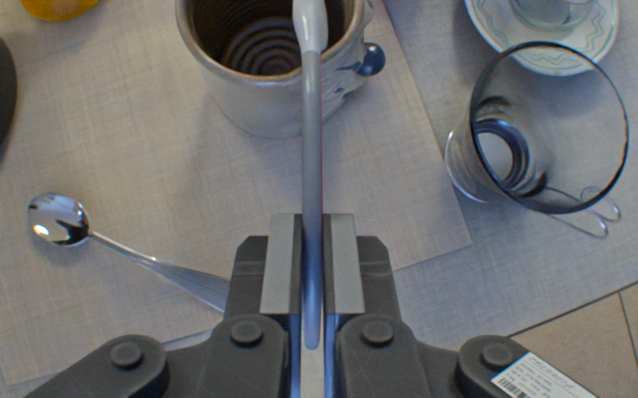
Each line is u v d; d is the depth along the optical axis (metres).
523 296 0.337
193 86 0.347
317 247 0.122
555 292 0.338
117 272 0.333
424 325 0.335
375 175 0.343
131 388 0.078
